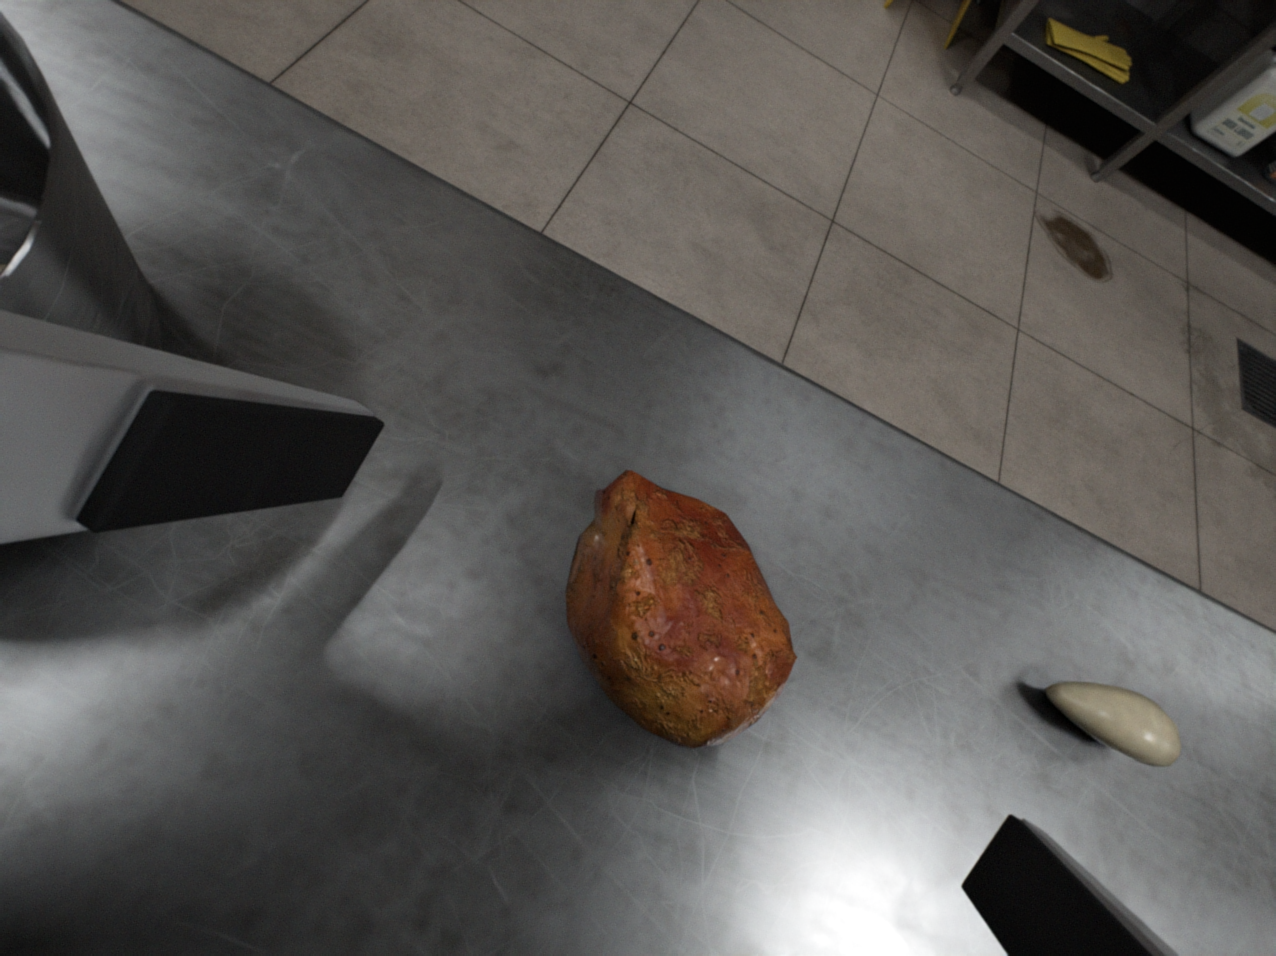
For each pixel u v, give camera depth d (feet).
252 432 0.168
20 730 0.256
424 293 0.382
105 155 0.353
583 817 0.305
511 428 0.368
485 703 0.310
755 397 0.431
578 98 4.528
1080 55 5.690
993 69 6.526
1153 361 5.517
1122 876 0.384
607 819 0.308
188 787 0.265
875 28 6.117
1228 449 5.374
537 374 0.386
